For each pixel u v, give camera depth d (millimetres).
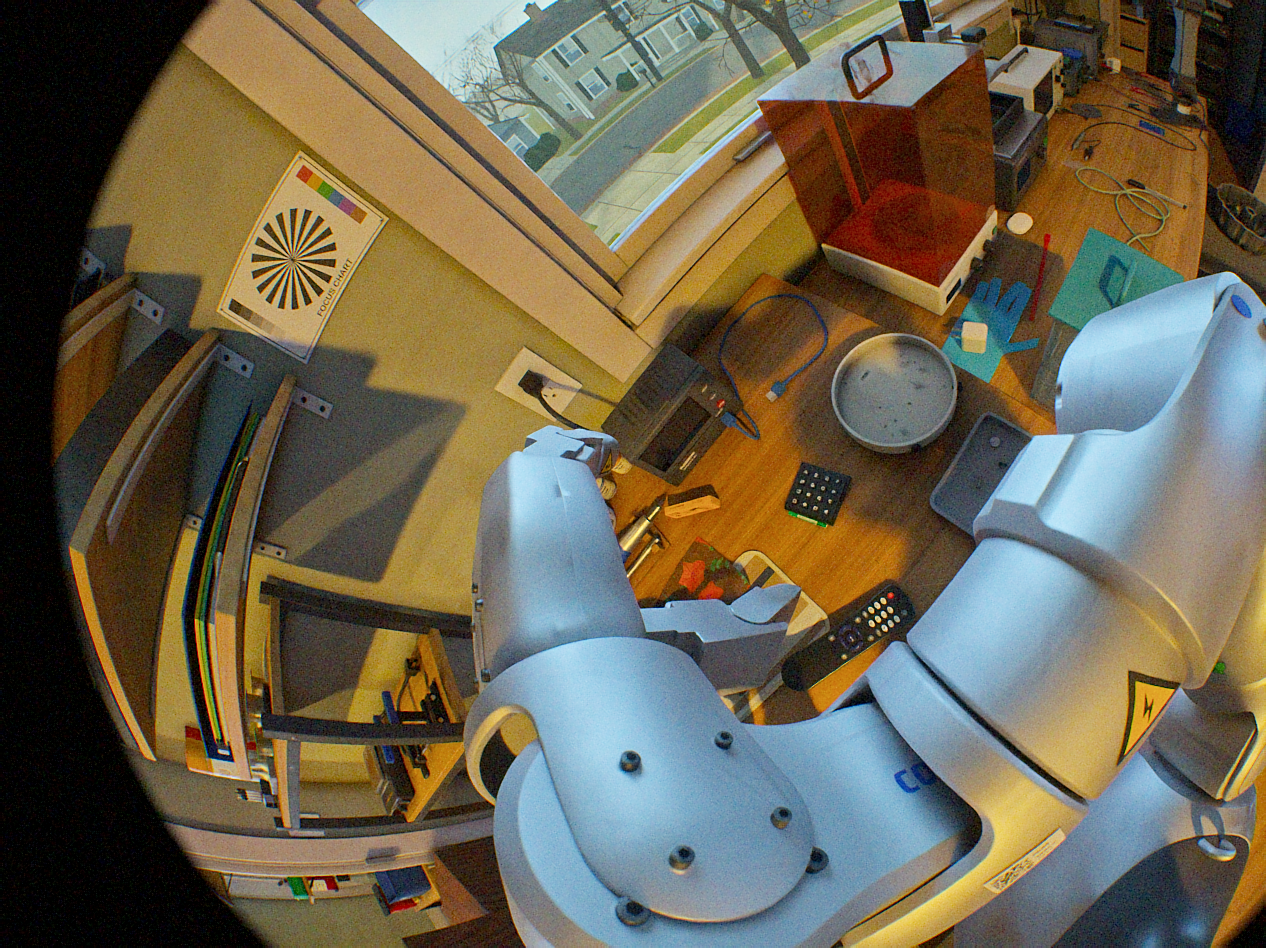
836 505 475
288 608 322
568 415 596
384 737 310
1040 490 58
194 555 97
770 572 485
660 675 66
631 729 51
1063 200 561
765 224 618
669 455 537
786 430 549
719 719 61
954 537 410
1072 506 52
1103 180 528
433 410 438
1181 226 423
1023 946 65
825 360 561
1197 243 400
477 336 435
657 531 575
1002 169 524
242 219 151
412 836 556
